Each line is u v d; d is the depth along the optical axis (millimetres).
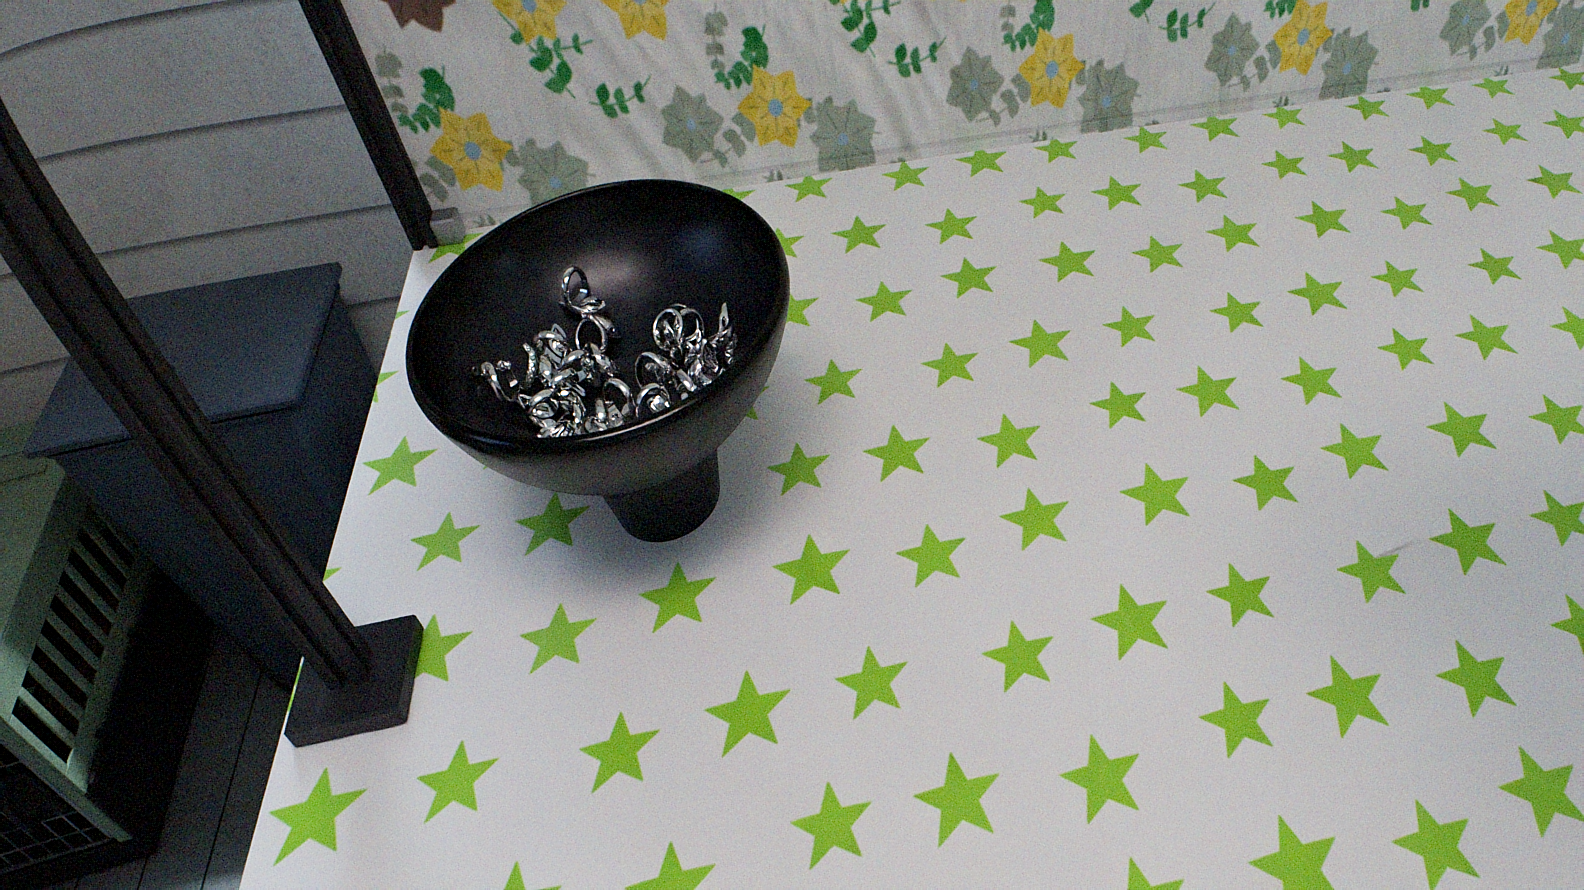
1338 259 766
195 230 1254
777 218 793
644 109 760
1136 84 854
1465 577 582
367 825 484
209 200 1237
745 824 487
